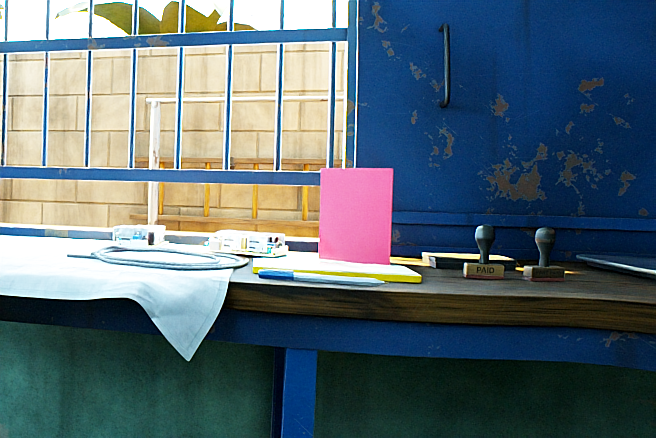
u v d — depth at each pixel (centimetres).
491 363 106.9
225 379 120.2
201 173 132.6
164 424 123.4
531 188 103.6
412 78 109.4
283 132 383.5
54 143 423.6
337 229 96.9
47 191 425.0
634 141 98.9
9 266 79.6
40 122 426.3
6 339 132.5
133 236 110.1
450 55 107.5
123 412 125.6
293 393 74.0
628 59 99.2
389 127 110.5
